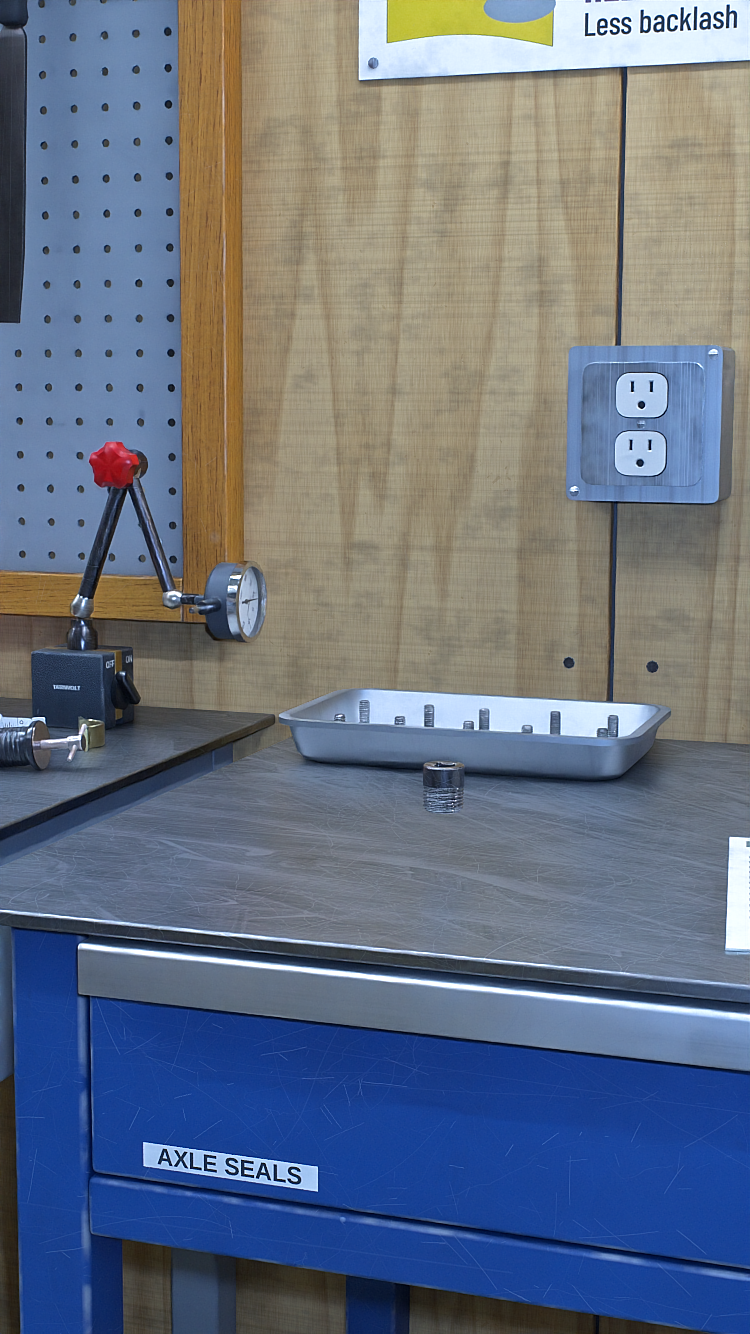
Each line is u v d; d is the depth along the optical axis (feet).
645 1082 2.706
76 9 4.573
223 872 3.133
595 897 2.988
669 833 3.434
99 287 4.649
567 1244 2.791
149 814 3.569
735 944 2.714
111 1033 2.975
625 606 4.408
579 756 3.871
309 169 4.514
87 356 4.683
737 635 4.333
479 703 4.385
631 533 4.381
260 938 2.763
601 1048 2.603
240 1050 2.906
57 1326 3.078
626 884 3.070
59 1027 3.004
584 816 3.572
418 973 2.708
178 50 4.464
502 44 4.322
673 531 4.349
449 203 4.417
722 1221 2.696
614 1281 2.760
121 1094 2.984
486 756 3.938
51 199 4.659
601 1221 2.755
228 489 4.579
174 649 4.791
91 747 4.241
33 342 4.725
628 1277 2.753
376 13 4.406
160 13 4.507
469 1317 4.770
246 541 4.690
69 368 4.703
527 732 4.012
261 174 4.554
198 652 4.770
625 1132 2.725
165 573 4.432
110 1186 3.012
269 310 4.592
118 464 4.344
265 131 4.537
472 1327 4.771
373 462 4.558
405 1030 2.693
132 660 4.584
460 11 4.343
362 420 4.553
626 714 4.276
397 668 4.607
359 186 4.481
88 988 2.849
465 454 4.483
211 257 4.503
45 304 4.701
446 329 4.458
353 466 4.576
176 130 4.532
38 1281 3.079
